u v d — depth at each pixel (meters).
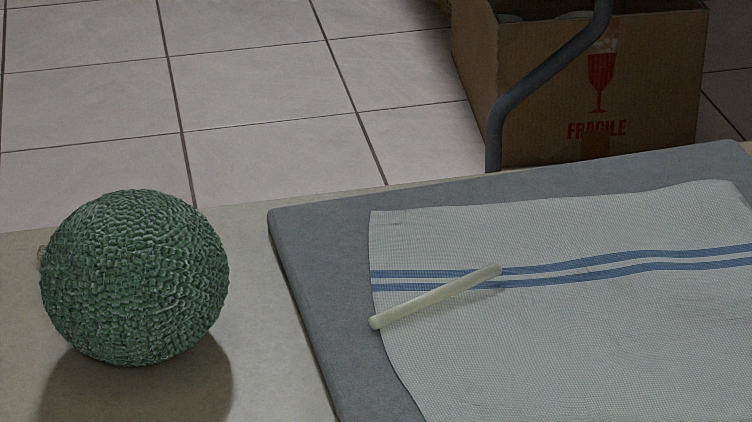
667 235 0.739
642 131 2.326
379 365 0.652
